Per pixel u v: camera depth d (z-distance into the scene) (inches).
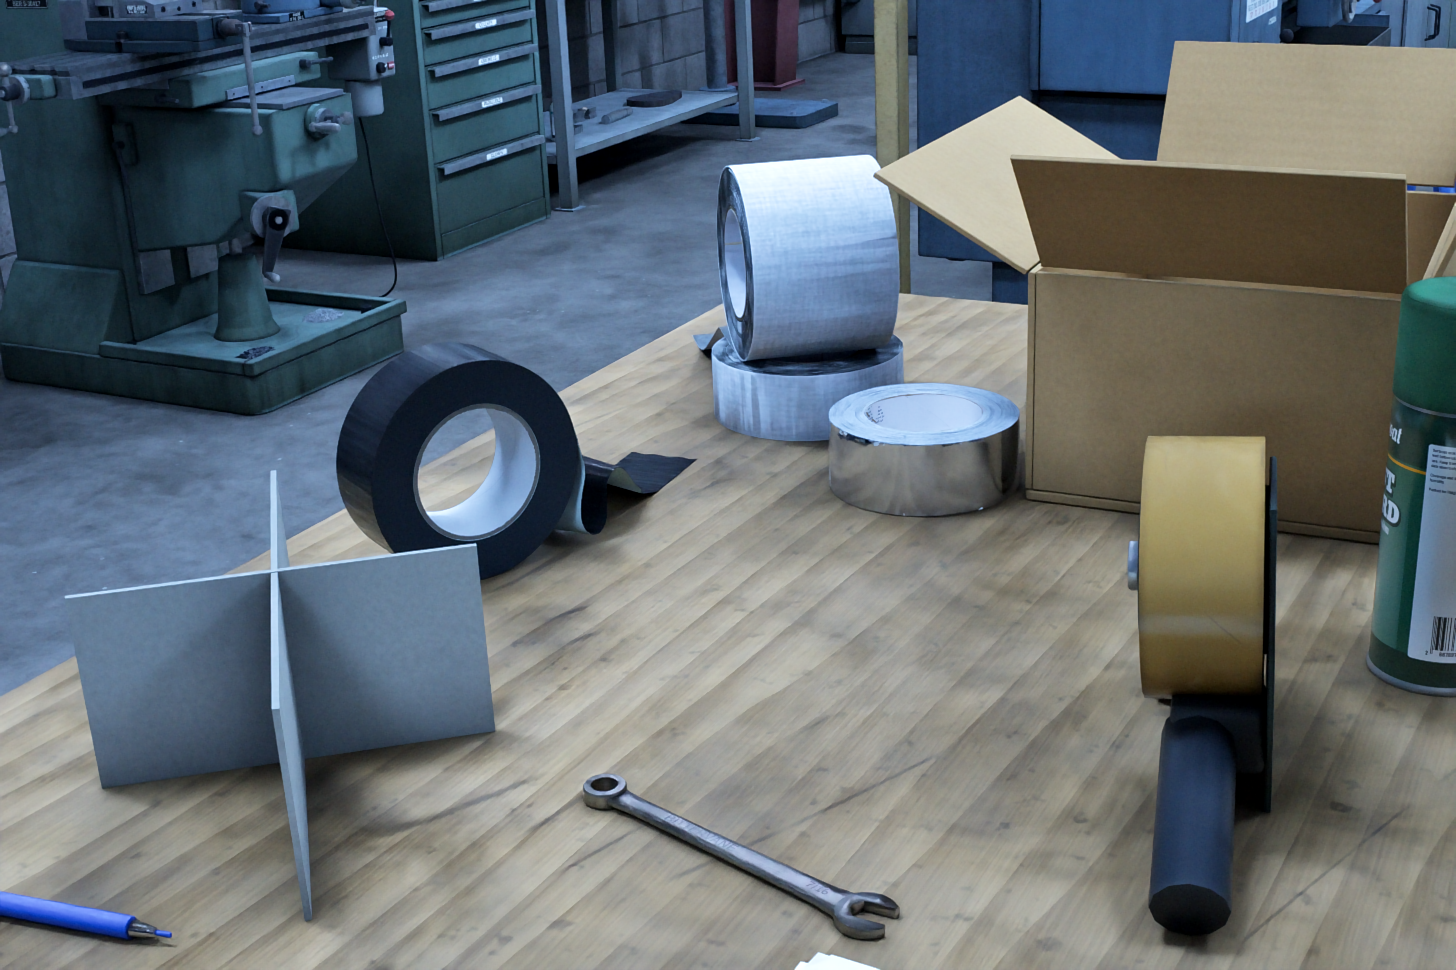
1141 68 141.34
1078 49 143.18
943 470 44.16
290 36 175.81
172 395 172.45
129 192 174.46
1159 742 33.66
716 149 285.99
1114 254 41.71
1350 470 41.44
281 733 28.12
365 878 30.47
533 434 41.84
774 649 38.05
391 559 33.47
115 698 33.11
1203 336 41.90
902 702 35.60
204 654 33.23
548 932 28.80
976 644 37.86
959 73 149.32
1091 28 142.12
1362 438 41.07
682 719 35.33
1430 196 49.77
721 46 309.72
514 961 28.10
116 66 156.63
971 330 59.67
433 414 40.16
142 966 28.30
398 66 215.88
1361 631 37.61
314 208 229.44
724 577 41.67
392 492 40.08
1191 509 29.16
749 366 50.60
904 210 154.83
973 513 44.68
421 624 34.05
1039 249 42.47
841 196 48.44
